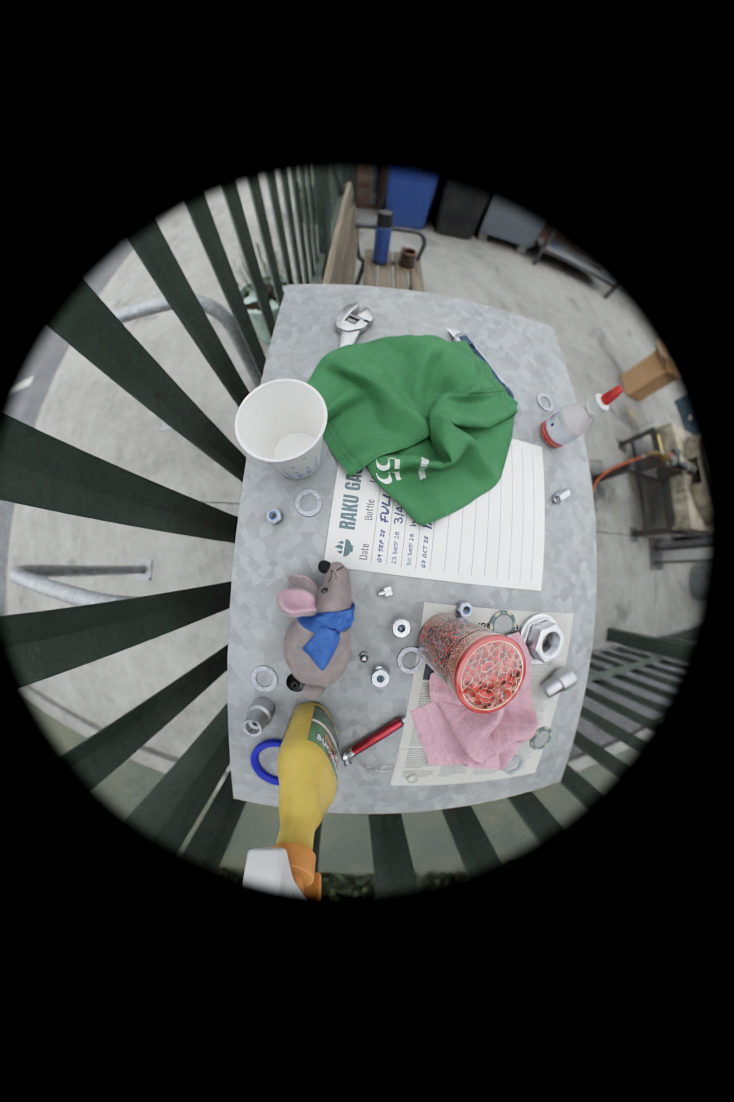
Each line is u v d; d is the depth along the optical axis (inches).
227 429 50.62
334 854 38.08
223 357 16.82
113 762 7.34
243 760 10.22
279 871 2.99
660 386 44.49
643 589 47.31
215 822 11.26
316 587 10.39
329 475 12.02
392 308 13.47
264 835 38.58
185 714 43.12
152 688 43.58
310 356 12.88
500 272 59.73
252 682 10.71
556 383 13.06
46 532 47.21
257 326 46.00
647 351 59.14
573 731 10.41
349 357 11.92
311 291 13.62
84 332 5.98
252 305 43.14
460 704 9.70
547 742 10.23
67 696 41.93
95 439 50.41
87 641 7.73
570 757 41.58
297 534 11.66
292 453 11.84
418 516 11.23
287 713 10.63
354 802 9.99
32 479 5.36
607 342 57.72
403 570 11.44
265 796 9.94
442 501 11.73
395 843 11.16
